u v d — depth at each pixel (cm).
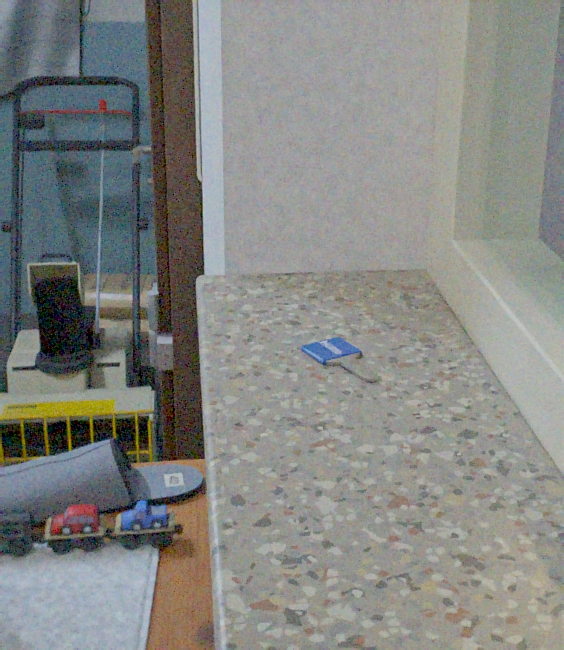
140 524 110.7
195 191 129.7
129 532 110.7
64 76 353.8
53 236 399.4
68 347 300.9
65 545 109.9
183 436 141.7
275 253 63.7
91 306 374.5
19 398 284.4
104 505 117.8
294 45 59.4
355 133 61.9
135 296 331.1
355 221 63.9
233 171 61.4
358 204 63.5
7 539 109.2
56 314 294.4
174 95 125.1
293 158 61.8
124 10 374.4
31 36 368.3
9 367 296.3
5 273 401.3
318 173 62.4
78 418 275.2
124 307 375.7
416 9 59.9
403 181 63.5
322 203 63.1
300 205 62.9
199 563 110.5
